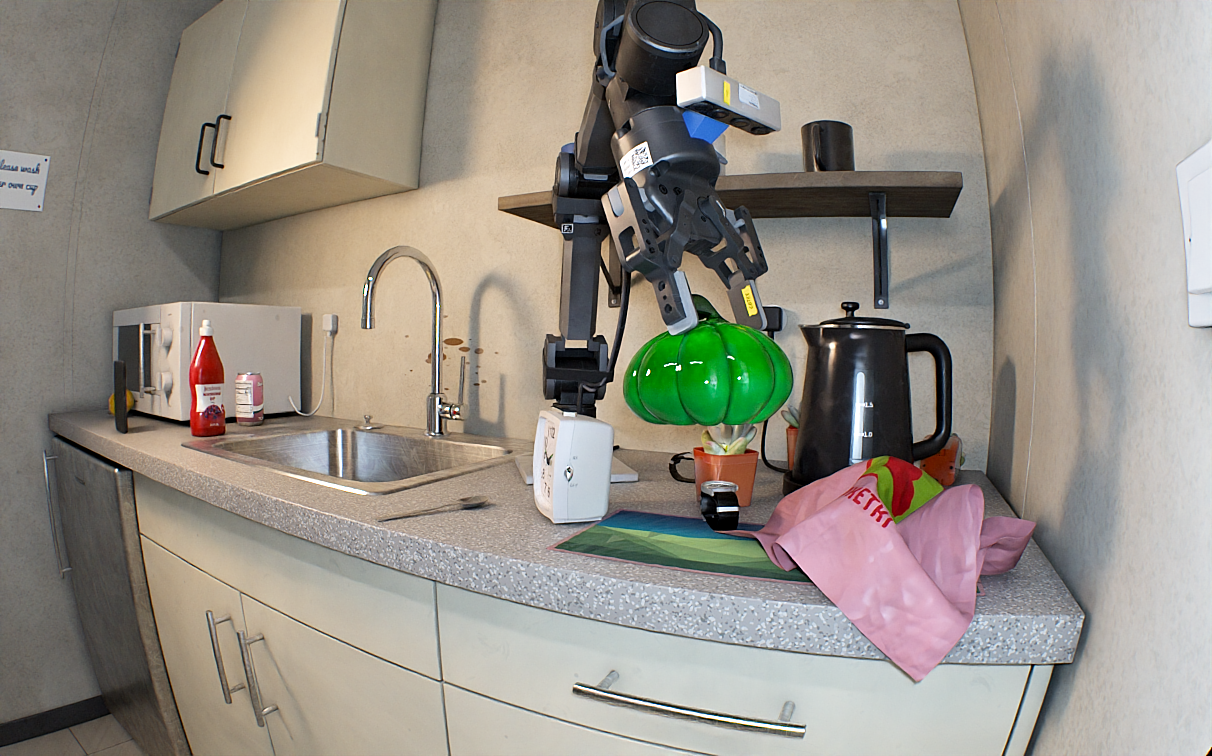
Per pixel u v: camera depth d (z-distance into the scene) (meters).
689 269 1.073
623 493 0.782
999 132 0.701
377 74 1.167
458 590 0.601
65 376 1.220
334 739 0.718
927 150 0.887
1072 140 0.400
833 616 0.409
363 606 0.665
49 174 1.113
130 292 1.406
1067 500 0.433
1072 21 0.333
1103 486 0.347
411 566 0.575
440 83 1.302
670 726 0.507
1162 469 0.249
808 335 0.742
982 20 0.671
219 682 0.859
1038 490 0.536
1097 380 0.378
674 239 0.415
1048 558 0.464
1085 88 0.342
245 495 0.699
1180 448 0.227
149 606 0.964
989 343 0.859
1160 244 0.253
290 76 1.099
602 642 0.534
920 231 0.902
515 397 1.229
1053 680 0.371
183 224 1.496
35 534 1.104
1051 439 0.505
